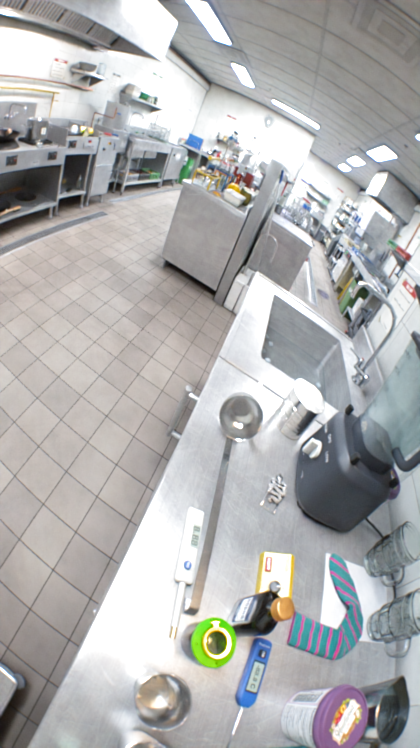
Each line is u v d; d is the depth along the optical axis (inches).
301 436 28.35
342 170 326.80
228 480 21.41
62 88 98.51
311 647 12.90
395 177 162.05
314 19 53.23
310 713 7.63
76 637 28.03
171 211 181.42
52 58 81.11
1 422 46.14
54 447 49.13
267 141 247.03
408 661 11.46
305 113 176.19
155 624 12.03
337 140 193.75
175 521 17.35
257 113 236.08
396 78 55.46
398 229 189.19
